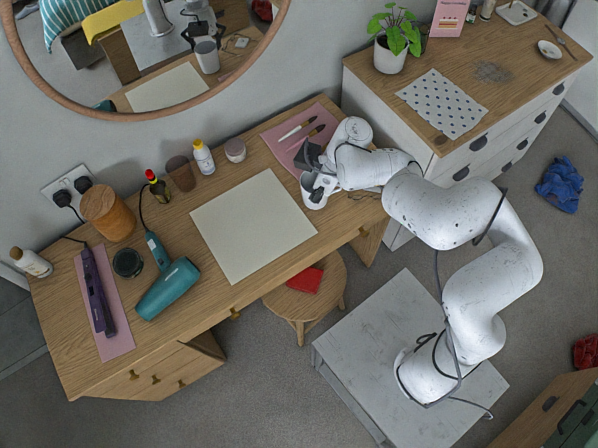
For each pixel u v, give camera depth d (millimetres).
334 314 1722
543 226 1876
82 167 958
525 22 1329
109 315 962
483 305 476
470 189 531
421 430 916
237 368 1626
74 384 890
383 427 926
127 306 987
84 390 883
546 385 1514
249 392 1579
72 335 950
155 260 1044
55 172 917
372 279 1789
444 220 514
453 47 1235
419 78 1160
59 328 958
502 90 1142
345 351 1021
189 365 1292
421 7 1236
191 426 1513
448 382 596
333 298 1299
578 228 1862
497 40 1263
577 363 1501
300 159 917
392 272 1800
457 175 1327
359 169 731
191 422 1521
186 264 953
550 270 1765
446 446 891
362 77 1168
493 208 524
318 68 1220
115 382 1002
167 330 957
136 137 1009
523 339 1622
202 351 1274
